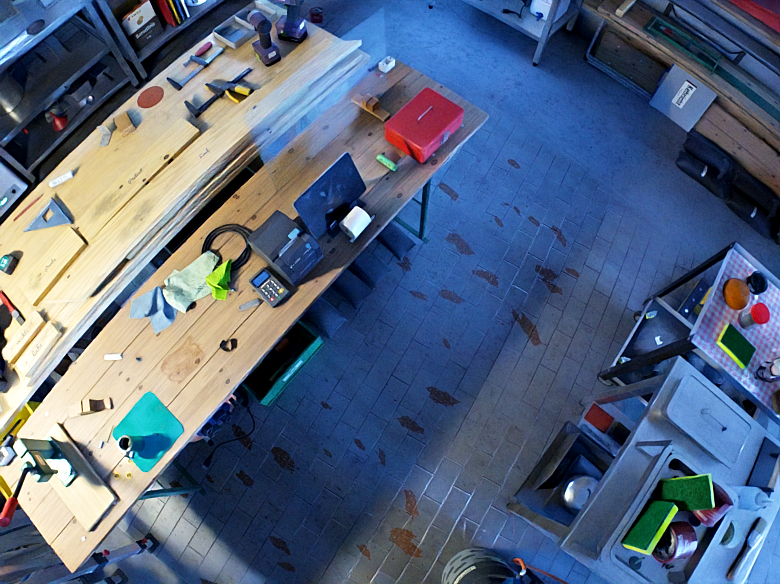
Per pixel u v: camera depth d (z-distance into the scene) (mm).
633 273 2312
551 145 2581
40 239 1473
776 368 1220
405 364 2141
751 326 1320
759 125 1955
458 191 2461
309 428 2038
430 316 2222
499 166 2521
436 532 1883
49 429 1270
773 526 1835
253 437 2015
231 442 2003
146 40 2591
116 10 2388
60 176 1535
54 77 2236
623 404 2077
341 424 2043
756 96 1974
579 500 1661
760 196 2414
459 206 2430
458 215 2411
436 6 2996
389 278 2286
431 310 2233
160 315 1405
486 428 2043
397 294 2258
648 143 2613
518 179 2495
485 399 2088
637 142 2612
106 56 2677
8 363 1284
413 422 2051
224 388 1339
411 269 2304
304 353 1988
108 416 1296
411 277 2289
